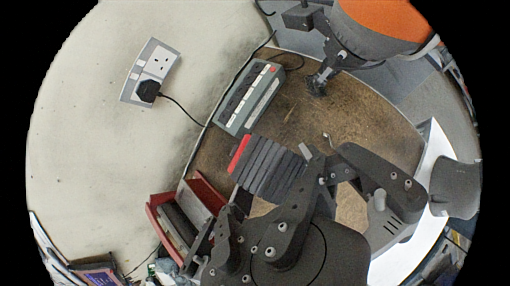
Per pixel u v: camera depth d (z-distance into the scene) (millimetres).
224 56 297
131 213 348
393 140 200
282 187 113
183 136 394
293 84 307
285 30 261
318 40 235
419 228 166
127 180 285
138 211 378
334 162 67
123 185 277
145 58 130
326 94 272
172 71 223
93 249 182
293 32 255
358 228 248
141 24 72
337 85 256
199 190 373
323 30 100
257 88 287
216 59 288
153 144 313
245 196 128
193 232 331
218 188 421
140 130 253
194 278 63
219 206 367
